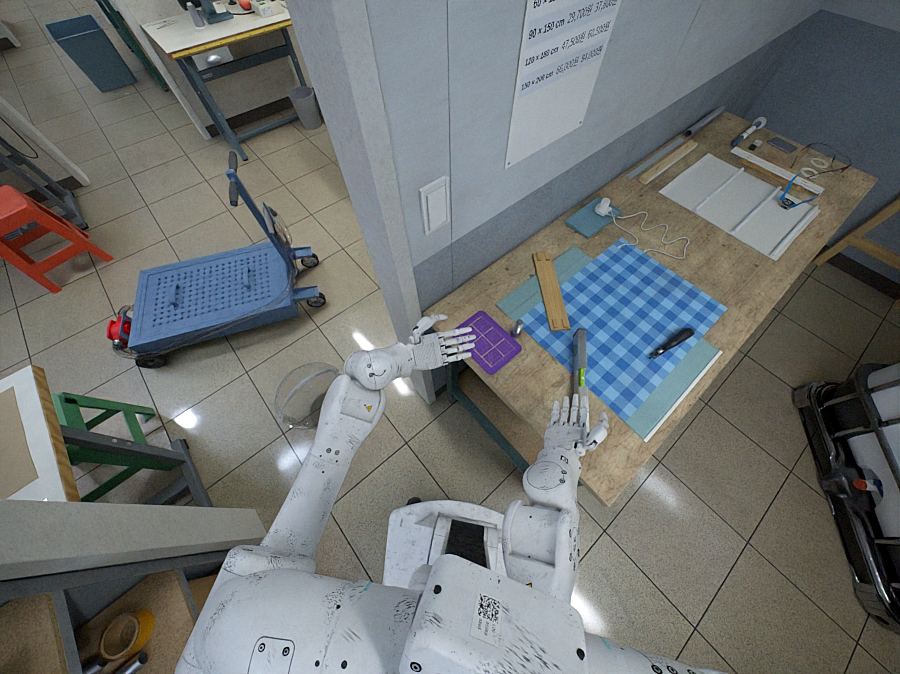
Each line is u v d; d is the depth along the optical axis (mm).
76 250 2052
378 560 1411
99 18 4077
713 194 1267
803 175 1349
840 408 1552
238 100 2839
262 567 330
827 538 1462
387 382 645
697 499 1533
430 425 1690
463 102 606
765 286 1073
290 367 1840
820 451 1641
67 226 2207
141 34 2252
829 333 1970
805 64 1826
